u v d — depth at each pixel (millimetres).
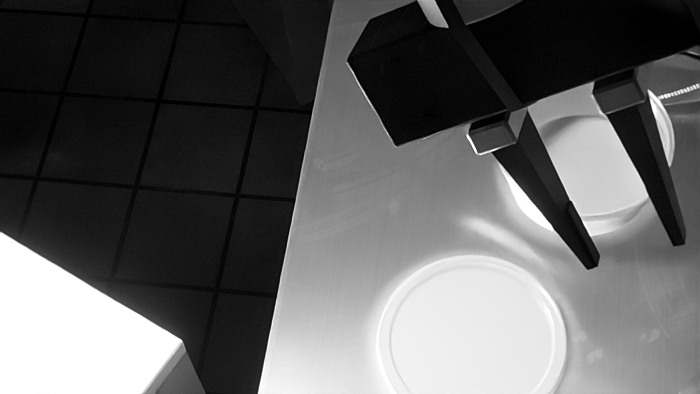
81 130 2031
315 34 1900
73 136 2026
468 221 879
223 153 1987
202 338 1831
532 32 520
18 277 921
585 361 821
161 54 2094
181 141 2005
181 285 1877
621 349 823
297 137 1991
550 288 849
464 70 539
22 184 1988
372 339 841
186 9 2138
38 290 915
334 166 910
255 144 1991
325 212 892
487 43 529
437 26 527
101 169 1991
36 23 2148
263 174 1962
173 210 1943
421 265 865
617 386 811
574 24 513
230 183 1959
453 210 885
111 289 1883
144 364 879
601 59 519
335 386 826
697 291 839
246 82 2052
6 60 2114
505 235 872
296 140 1989
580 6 508
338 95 941
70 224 1945
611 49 515
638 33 508
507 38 525
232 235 1912
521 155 563
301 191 903
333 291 861
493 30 525
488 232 874
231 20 2118
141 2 2153
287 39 1880
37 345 893
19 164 2008
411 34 538
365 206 892
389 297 855
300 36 1885
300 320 852
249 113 2021
